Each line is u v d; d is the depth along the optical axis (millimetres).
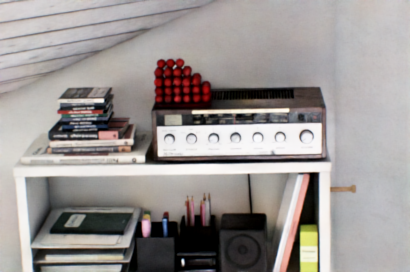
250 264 2776
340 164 3063
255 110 2623
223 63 3006
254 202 3003
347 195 3068
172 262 2802
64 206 3033
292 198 2728
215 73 3015
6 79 2890
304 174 2709
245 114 2638
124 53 3006
